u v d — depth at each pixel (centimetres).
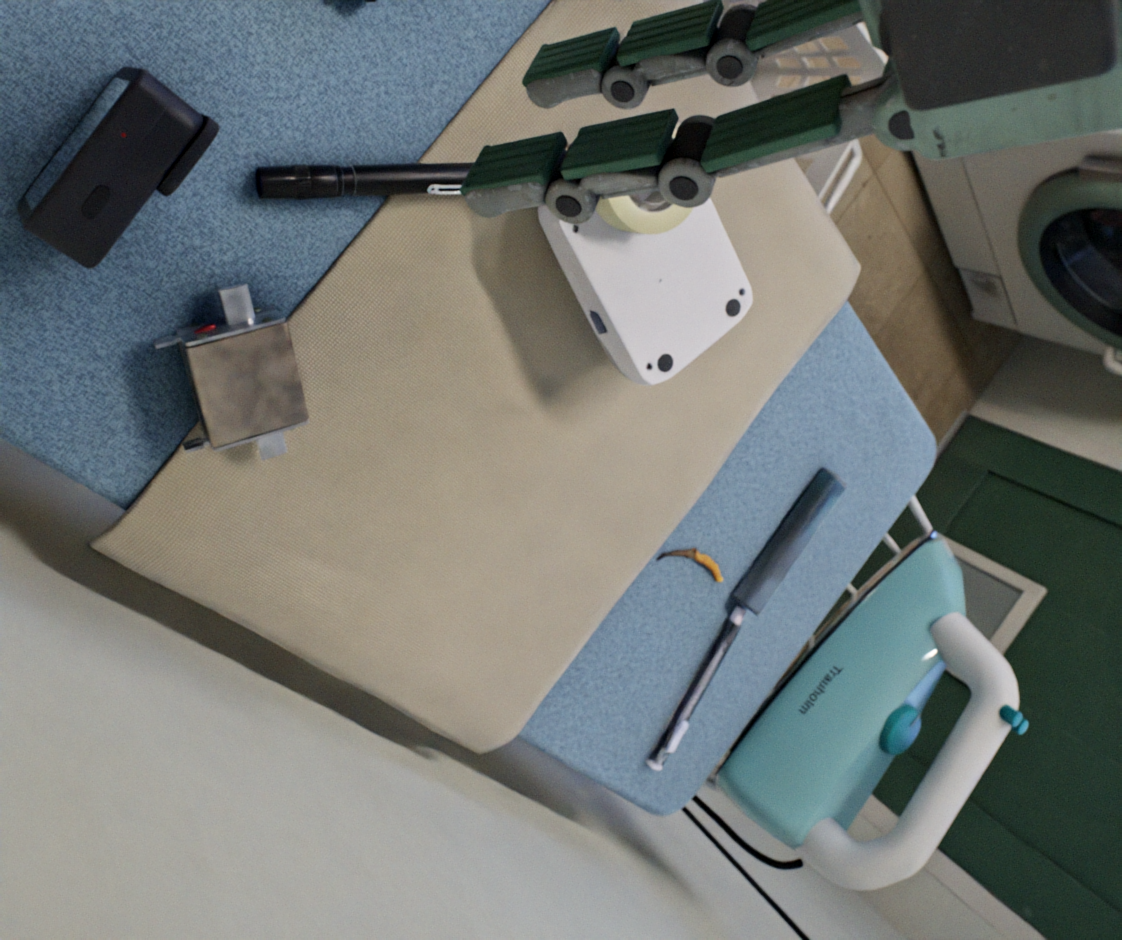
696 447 60.5
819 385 65.4
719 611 67.3
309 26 40.9
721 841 120.4
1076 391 218.3
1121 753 174.7
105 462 42.0
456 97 45.3
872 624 75.7
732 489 64.1
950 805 67.3
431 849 49.5
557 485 55.6
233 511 45.6
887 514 74.3
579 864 66.5
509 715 58.9
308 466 46.9
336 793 47.0
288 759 46.5
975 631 73.0
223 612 47.7
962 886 177.2
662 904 73.1
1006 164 173.3
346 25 41.7
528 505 55.0
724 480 63.4
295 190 41.2
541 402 53.2
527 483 54.4
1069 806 175.0
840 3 25.3
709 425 60.5
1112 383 214.1
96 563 50.8
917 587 76.7
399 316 47.0
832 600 74.1
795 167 58.4
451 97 45.2
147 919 28.7
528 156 27.4
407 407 48.8
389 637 52.3
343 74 42.2
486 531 54.0
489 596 55.5
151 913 29.1
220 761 41.1
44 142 37.1
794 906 117.0
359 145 43.6
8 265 37.7
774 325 60.8
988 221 188.9
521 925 49.3
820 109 22.5
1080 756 178.4
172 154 34.9
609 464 57.3
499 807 64.6
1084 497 203.7
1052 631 193.7
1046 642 193.2
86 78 37.2
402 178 43.3
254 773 42.5
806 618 73.0
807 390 64.9
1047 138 20.1
